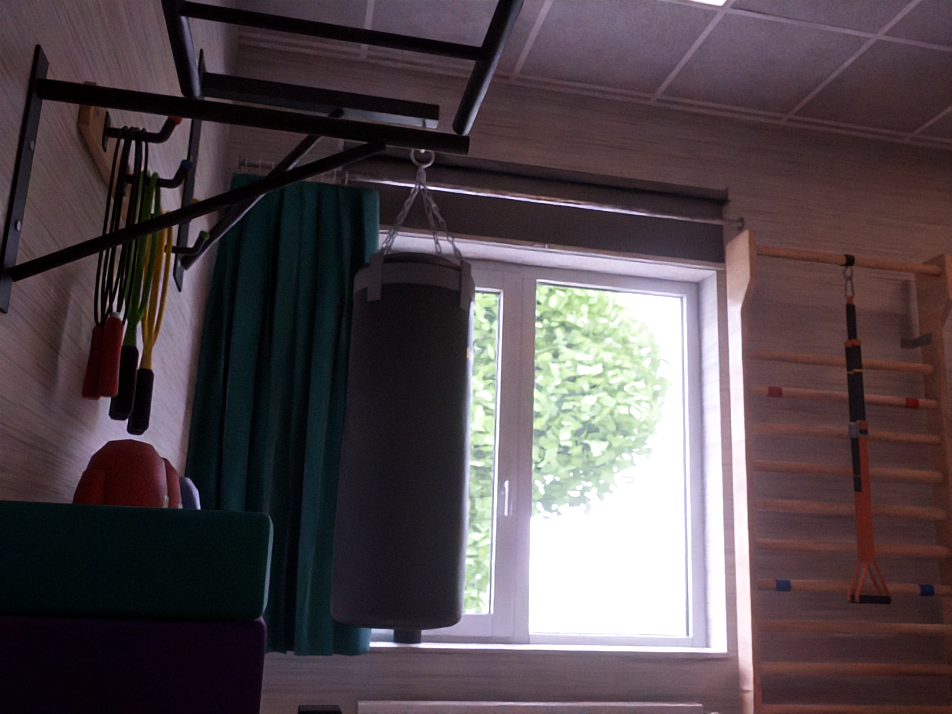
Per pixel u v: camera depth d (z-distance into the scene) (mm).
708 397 3585
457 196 3420
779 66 3420
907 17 3099
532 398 3492
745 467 3287
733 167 3741
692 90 3609
